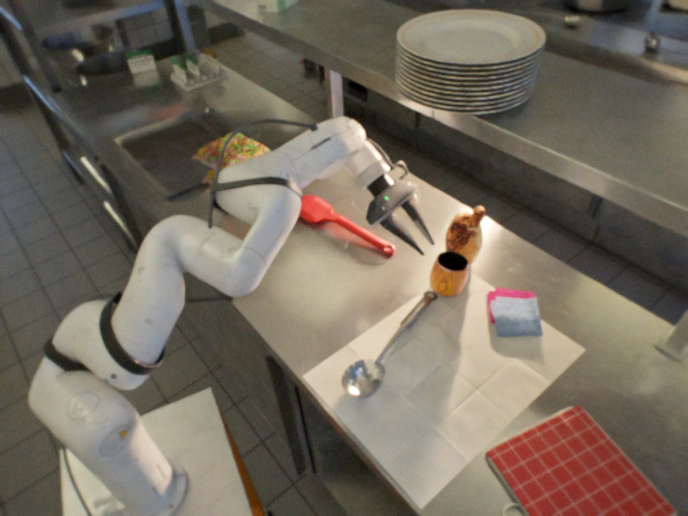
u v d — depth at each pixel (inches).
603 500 29.86
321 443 55.40
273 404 56.58
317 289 44.10
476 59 32.12
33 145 136.95
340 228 50.06
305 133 34.71
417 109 39.12
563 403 35.01
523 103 36.05
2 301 94.26
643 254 90.85
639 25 80.81
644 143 31.43
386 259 46.46
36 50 73.54
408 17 50.37
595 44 76.35
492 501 30.51
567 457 31.81
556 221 102.68
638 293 88.08
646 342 38.39
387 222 40.24
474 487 31.16
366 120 137.41
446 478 31.63
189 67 77.52
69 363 29.10
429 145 122.04
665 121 33.23
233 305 43.32
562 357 37.74
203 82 76.01
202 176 57.94
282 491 66.18
